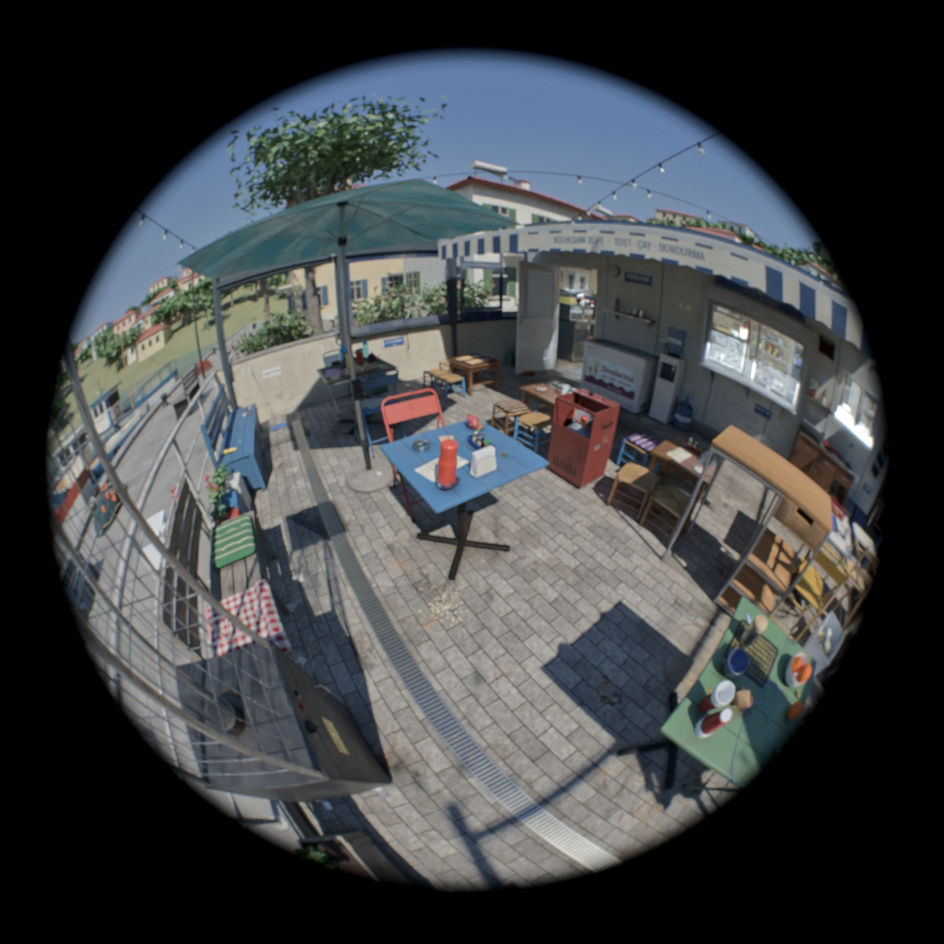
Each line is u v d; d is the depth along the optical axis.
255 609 1.199
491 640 1.587
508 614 1.730
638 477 2.343
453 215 1.849
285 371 4.042
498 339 5.946
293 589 1.812
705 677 0.632
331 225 1.938
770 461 1.254
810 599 0.871
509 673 1.410
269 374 3.906
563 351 6.451
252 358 3.635
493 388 4.877
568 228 2.181
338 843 0.352
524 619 1.695
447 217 1.907
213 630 1.028
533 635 1.601
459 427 2.074
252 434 2.809
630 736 0.983
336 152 3.172
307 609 1.696
